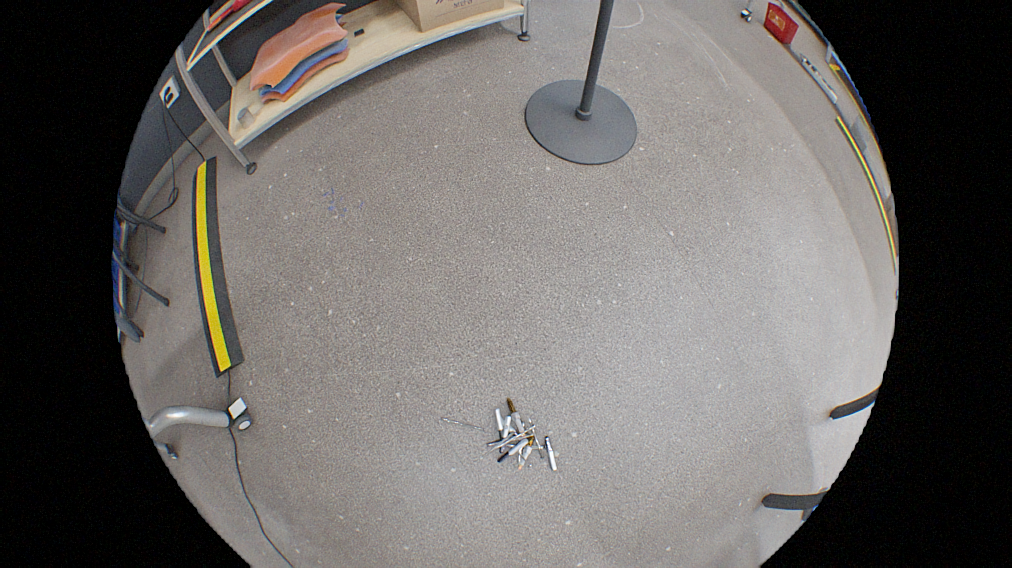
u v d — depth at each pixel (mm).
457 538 611
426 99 944
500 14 889
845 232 829
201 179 872
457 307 768
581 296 774
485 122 913
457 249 807
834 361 696
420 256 802
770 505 534
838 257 799
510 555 596
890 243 809
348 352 737
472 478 658
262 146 918
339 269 794
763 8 1369
